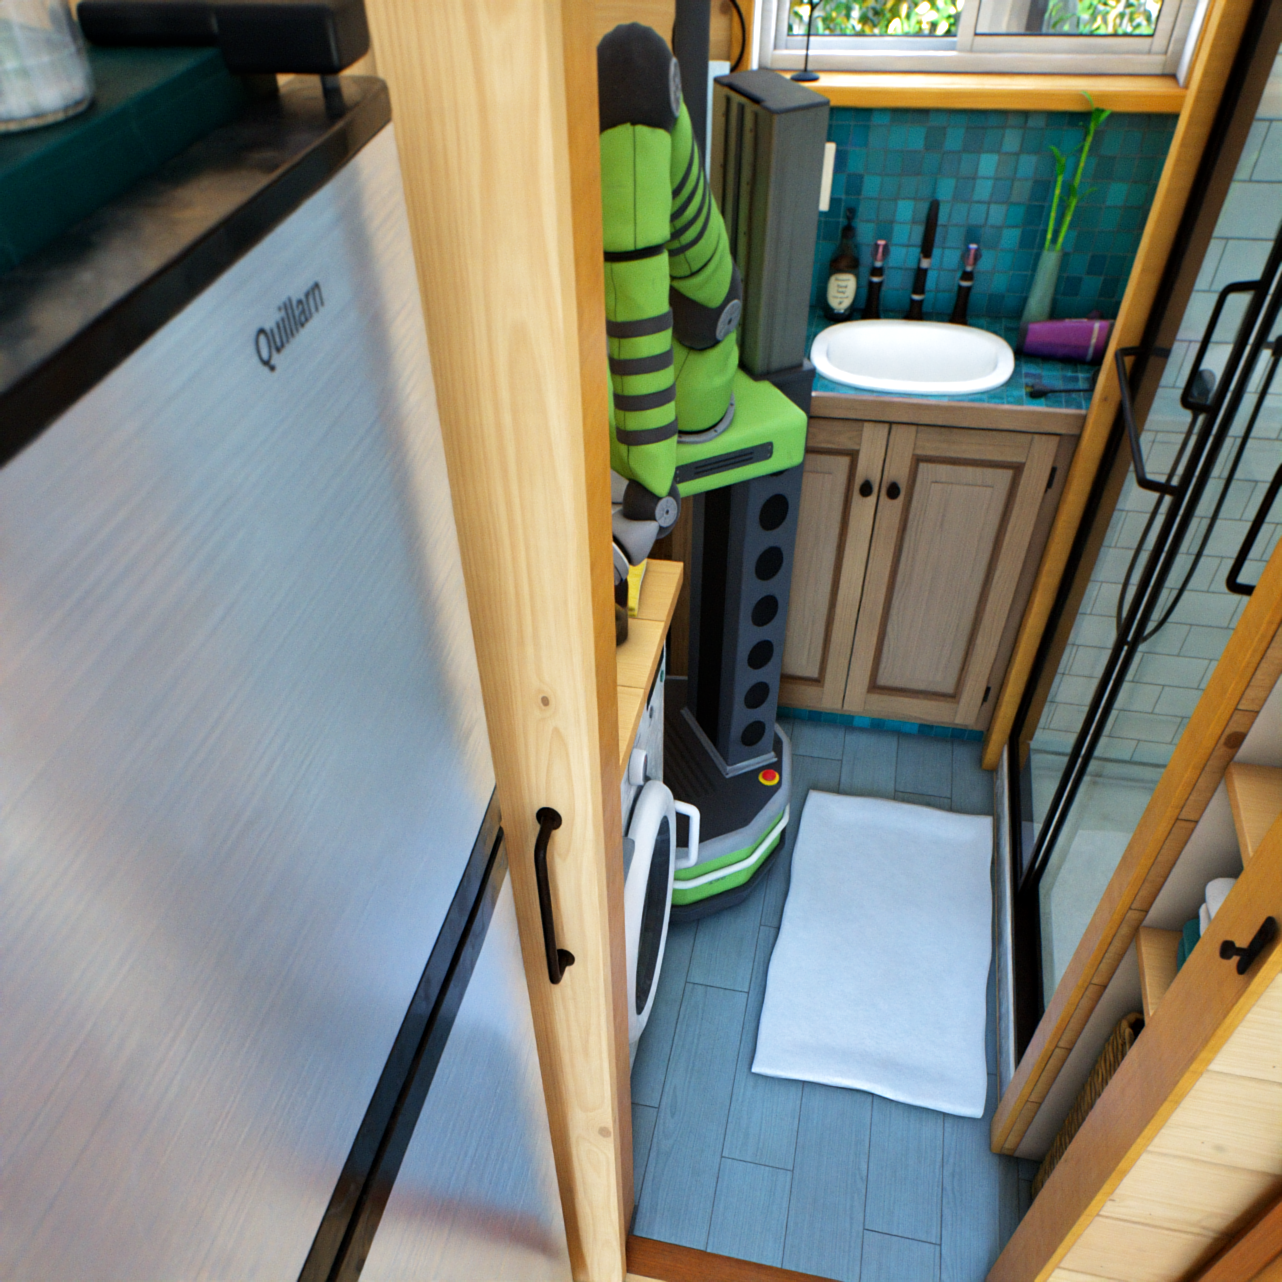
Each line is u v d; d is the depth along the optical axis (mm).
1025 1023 2048
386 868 606
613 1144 1431
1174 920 1443
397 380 529
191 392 366
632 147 1016
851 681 2632
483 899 808
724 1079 2118
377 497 523
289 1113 527
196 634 390
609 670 998
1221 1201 1274
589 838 977
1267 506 1109
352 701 529
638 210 1037
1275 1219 1190
